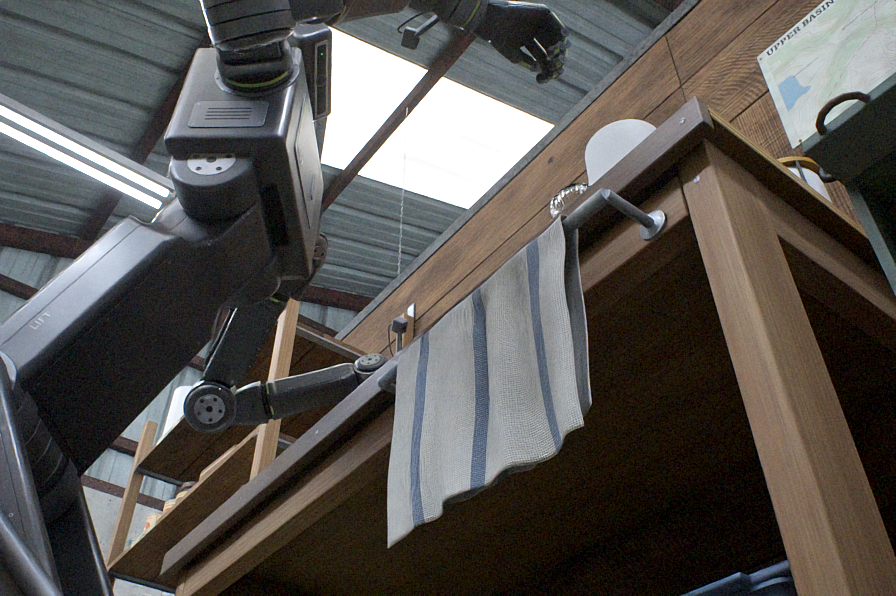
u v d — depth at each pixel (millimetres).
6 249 5040
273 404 1532
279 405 1538
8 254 5031
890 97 794
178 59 4466
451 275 2518
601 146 1230
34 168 4843
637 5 4947
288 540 1377
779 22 1780
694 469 1381
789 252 895
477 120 5416
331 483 1260
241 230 1200
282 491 1440
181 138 1179
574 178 2181
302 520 1328
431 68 4923
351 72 4828
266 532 1377
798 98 1638
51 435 1025
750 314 735
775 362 694
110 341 1055
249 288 1288
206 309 1210
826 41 1640
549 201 2234
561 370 774
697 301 1086
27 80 4336
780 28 1770
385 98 5055
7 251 5037
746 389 705
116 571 2618
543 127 5650
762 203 896
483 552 1601
